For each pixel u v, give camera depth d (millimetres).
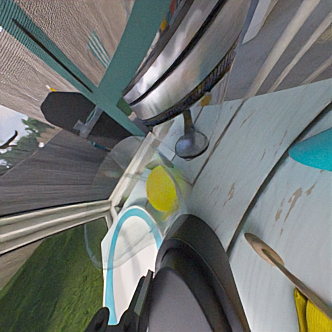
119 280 214
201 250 93
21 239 312
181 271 76
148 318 78
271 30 1007
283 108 175
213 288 78
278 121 170
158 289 79
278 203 138
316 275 117
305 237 124
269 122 176
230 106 228
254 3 1269
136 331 63
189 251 92
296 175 140
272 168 162
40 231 338
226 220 157
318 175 133
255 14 1013
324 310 76
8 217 302
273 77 824
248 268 135
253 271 132
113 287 210
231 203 161
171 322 70
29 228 320
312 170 136
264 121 180
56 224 367
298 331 116
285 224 131
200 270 84
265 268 129
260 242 121
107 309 65
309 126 159
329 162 121
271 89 377
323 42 764
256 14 1012
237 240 145
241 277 136
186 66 64
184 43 58
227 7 57
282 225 131
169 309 72
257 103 199
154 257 187
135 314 66
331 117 148
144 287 79
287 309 120
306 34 837
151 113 98
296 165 143
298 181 137
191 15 53
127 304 191
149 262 190
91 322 60
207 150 219
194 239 104
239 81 976
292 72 773
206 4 53
